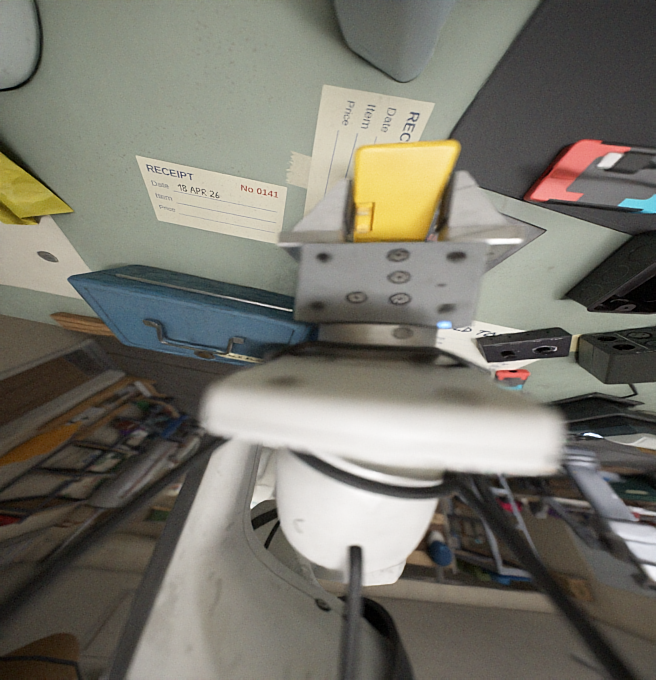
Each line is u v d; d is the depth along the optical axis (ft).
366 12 0.322
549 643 9.379
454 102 0.458
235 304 0.799
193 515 0.417
